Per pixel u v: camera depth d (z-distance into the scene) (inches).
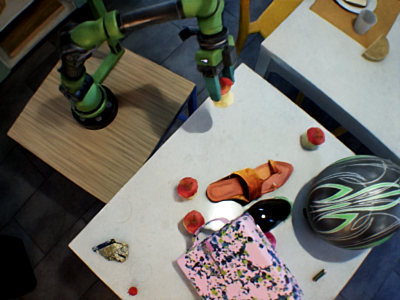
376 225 26.35
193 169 37.91
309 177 37.29
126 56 49.53
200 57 26.66
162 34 76.42
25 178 68.29
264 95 40.04
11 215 66.22
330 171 30.28
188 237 35.96
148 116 46.89
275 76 72.87
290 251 35.21
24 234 65.12
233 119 39.34
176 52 75.03
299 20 42.84
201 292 31.93
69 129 46.73
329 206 28.57
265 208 32.66
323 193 29.47
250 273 28.43
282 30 42.44
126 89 48.08
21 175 68.48
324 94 40.23
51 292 61.90
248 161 37.98
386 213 26.05
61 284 62.34
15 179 68.28
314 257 34.93
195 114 39.62
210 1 23.37
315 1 43.69
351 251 34.90
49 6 74.73
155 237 36.05
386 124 38.70
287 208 33.94
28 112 47.65
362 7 42.81
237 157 38.14
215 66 26.74
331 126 69.53
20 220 65.91
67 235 64.98
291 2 57.67
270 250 28.06
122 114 47.08
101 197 44.08
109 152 45.68
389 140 38.14
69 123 46.97
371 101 39.54
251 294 28.69
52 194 67.26
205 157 38.24
